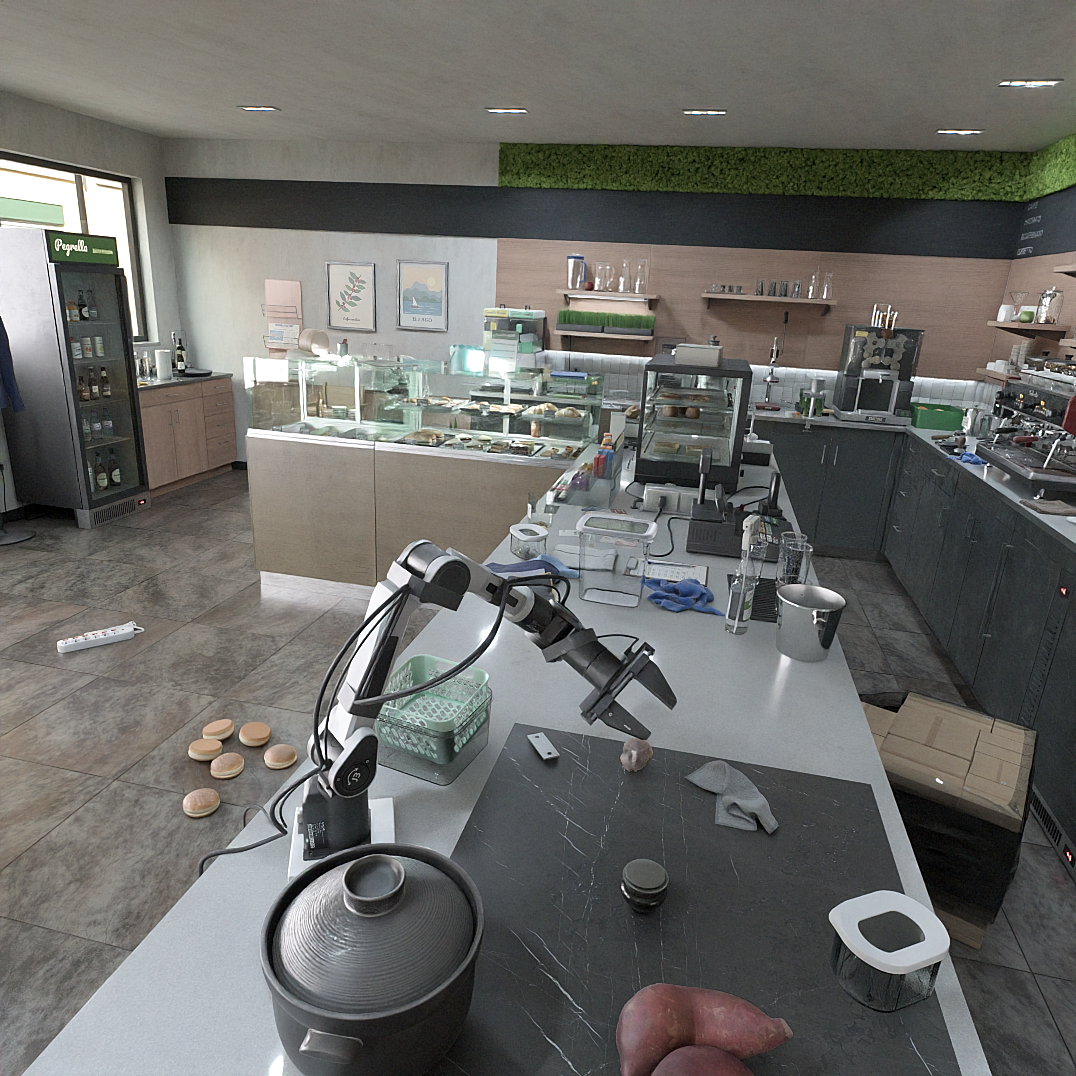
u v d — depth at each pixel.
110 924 2.096
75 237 4.832
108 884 2.231
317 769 0.968
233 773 2.725
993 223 5.121
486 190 5.789
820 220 5.346
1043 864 2.528
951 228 5.184
